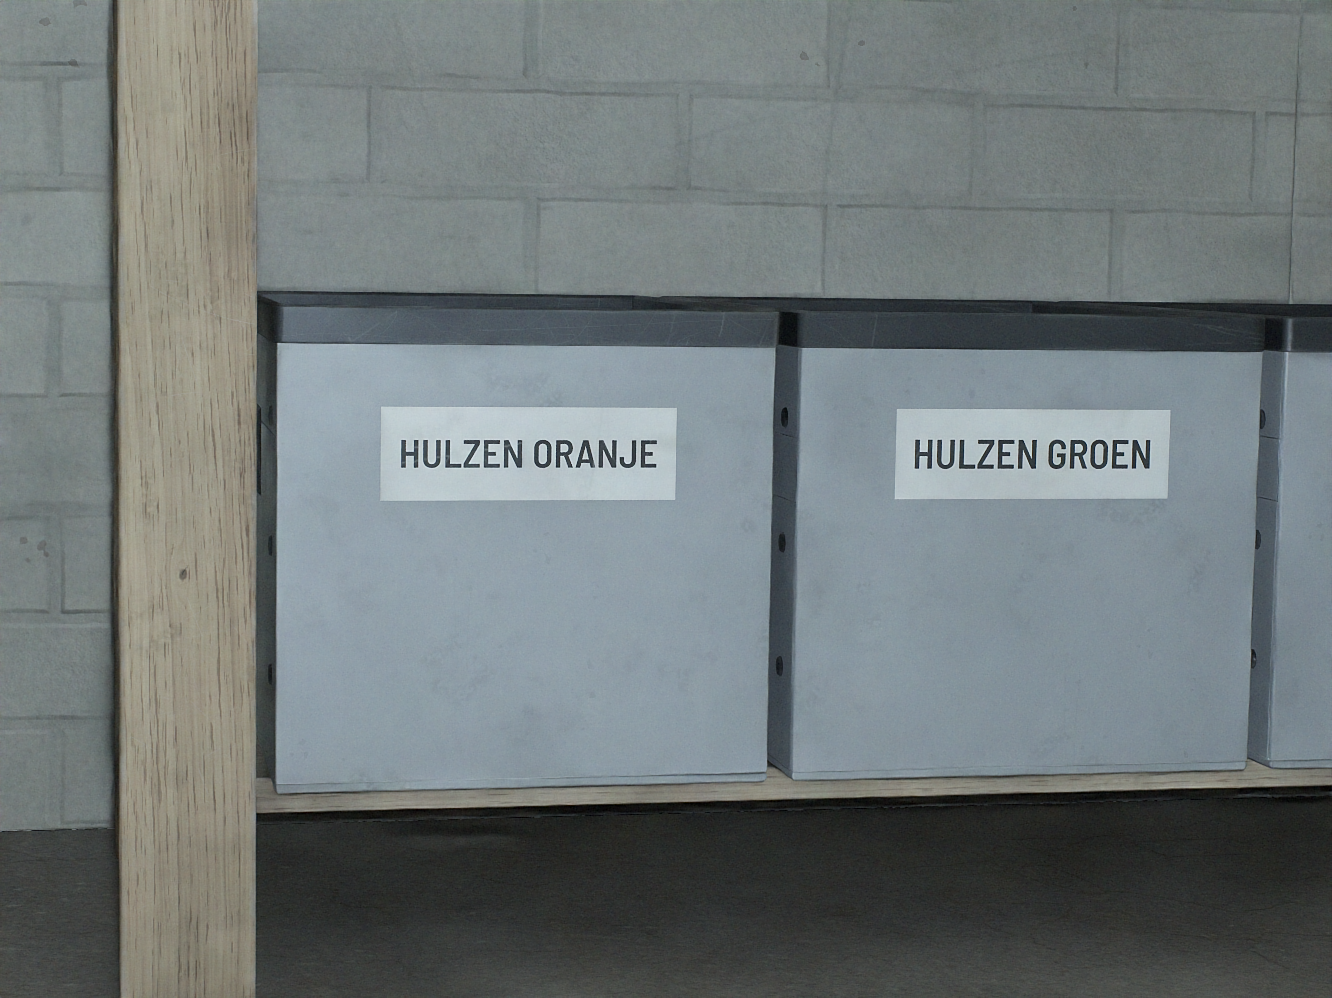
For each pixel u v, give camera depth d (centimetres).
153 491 139.5
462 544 145.6
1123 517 153.1
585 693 147.8
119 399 139.0
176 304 138.8
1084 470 152.3
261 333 152.0
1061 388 151.6
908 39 197.1
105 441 188.3
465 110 191.1
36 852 183.3
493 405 145.2
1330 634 156.4
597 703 147.9
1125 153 201.3
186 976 142.3
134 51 137.2
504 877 178.4
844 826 195.8
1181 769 155.4
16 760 189.2
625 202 194.1
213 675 141.1
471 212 191.9
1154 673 154.4
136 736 140.6
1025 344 150.7
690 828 194.3
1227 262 203.8
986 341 150.2
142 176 137.9
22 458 187.2
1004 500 151.6
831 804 201.6
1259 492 157.8
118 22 137.2
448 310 144.0
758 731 150.0
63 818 190.2
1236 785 161.1
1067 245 201.1
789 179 196.3
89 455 188.1
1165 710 154.7
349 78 189.3
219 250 139.0
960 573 151.5
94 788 190.4
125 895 141.3
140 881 141.3
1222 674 155.2
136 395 138.9
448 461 144.9
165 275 138.6
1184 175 202.4
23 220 185.7
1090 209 201.2
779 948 161.5
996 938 164.7
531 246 193.0
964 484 150.9
